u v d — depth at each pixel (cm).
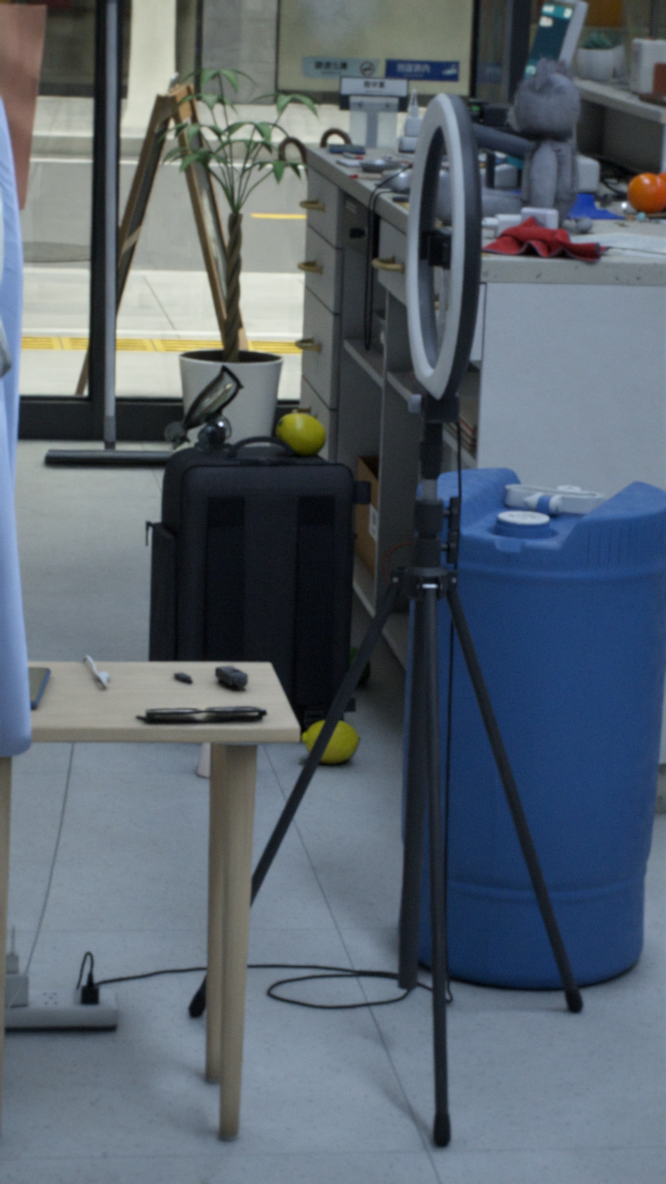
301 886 457.9
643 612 409.9
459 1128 369.5
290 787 508.8
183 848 474.0
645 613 410.3
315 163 664.0
